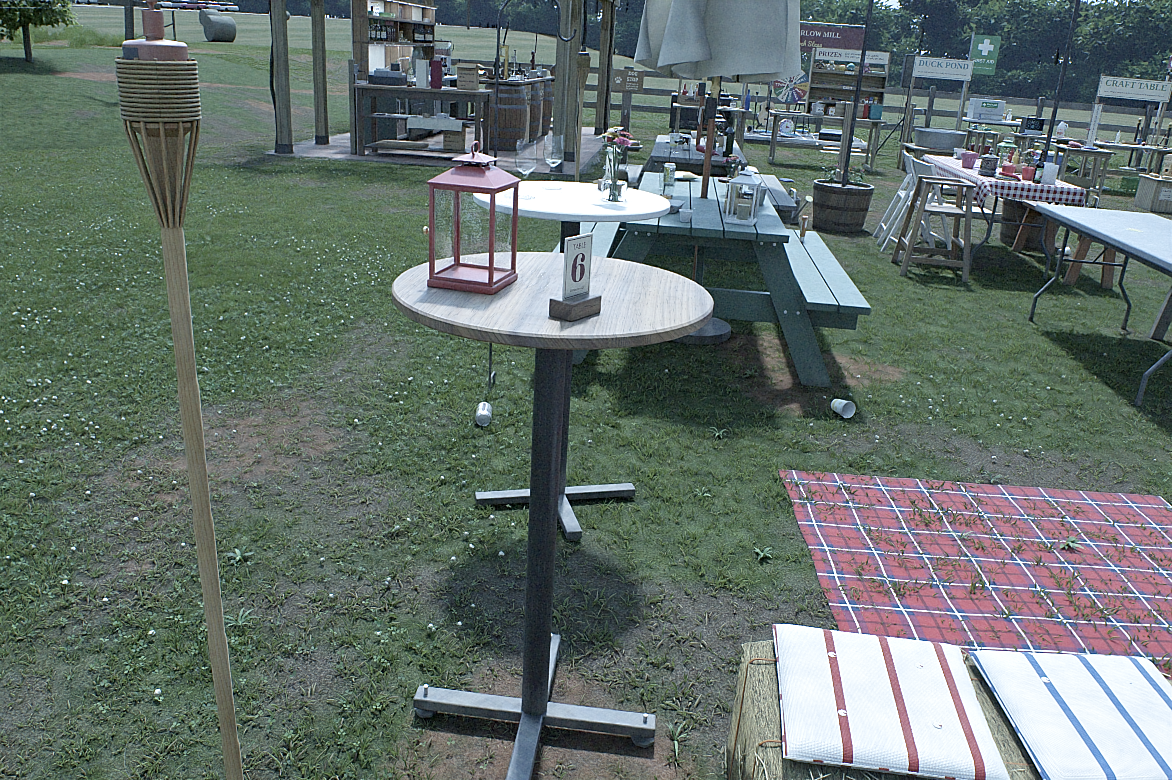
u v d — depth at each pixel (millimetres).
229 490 3003
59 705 1998
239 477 3095
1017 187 6602
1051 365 4856
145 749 1874
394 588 2528
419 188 9302
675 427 3669
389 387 3976
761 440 3664
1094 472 3549
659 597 2564
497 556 2720
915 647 1751
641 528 2931
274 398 3767
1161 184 11266
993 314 5822
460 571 2631
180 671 2128
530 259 1869
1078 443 3826
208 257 5990
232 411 3625
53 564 2495
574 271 1469
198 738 1938
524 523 2885
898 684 1641
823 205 8349
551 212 2425
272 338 4514
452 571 2628
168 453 3234
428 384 4038
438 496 3043
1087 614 2577
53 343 4246
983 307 5981
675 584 2632
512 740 1998
